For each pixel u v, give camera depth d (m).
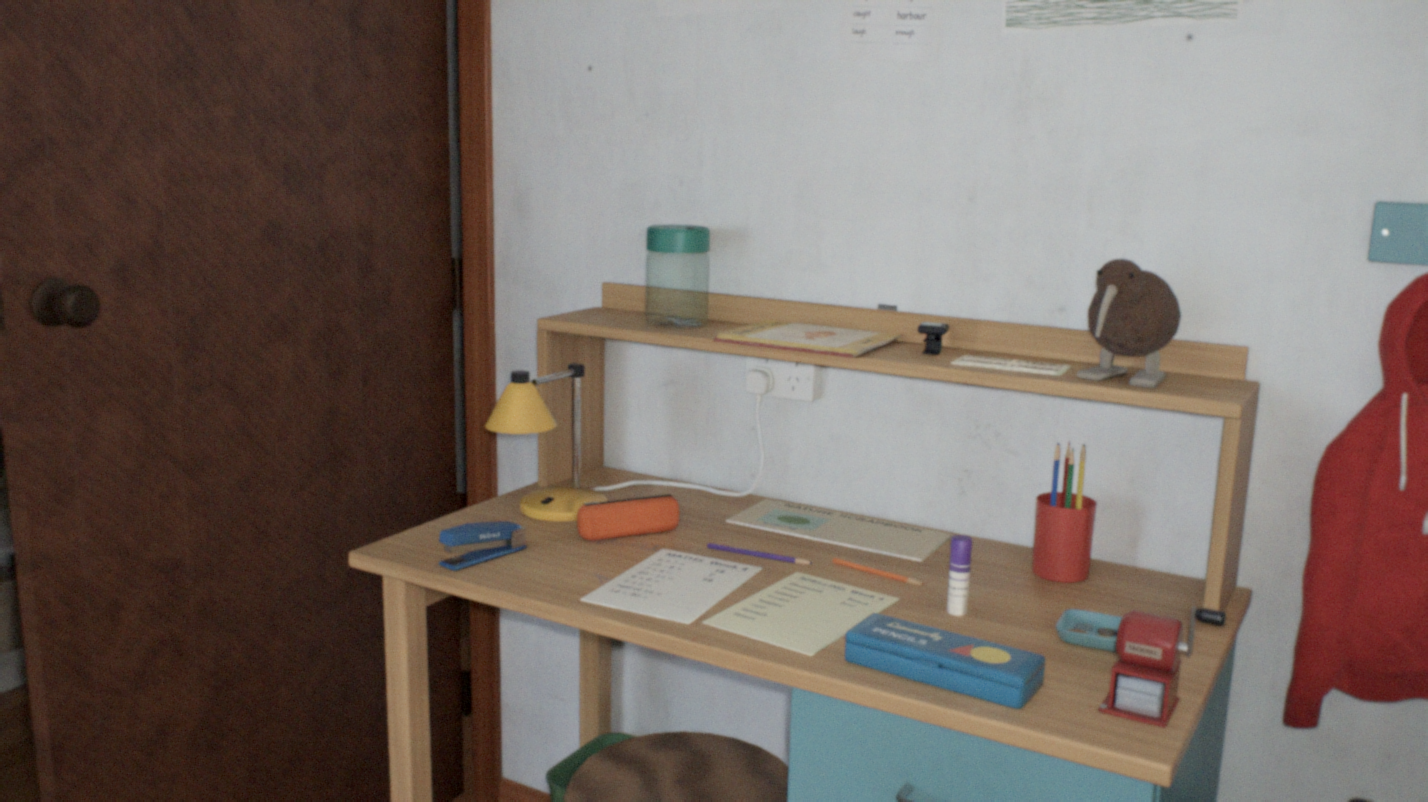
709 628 1.435
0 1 1.463
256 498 1.887
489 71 2.086
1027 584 1.592
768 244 1.881
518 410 1.707
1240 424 1.422
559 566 1.623
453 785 2.382
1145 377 1.508
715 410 1.980
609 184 2.009
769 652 1.373
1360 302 1.487
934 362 1.626
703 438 2.001
